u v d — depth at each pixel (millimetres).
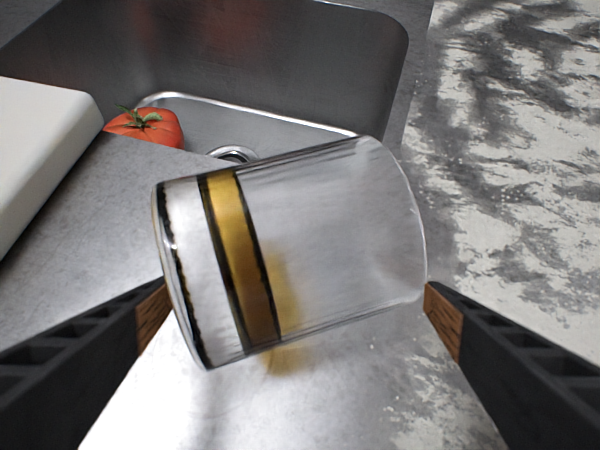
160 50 493
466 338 126
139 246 234
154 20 464
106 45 451
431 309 157
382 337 206
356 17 396
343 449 178
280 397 190
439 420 185
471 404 189
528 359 96
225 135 497
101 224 242
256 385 192
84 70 429
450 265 231
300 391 191
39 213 245
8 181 221
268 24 428
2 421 72
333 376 195
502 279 226
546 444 84
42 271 224
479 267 230
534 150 283
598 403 85
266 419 184
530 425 90
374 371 197
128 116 433
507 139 289
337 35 415
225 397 189
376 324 210
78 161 270
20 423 76
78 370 96
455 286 223
